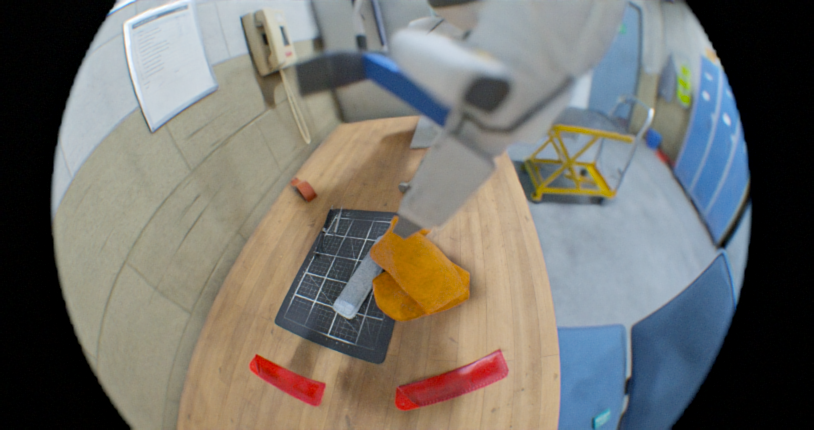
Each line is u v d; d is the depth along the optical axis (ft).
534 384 0.602
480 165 0.463
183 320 0.821
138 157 0.574
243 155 1.524
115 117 0.316
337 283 1.172
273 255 1.411
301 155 2.357
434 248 0.935
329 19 2.157
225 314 1.056
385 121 2.902
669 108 3.517
